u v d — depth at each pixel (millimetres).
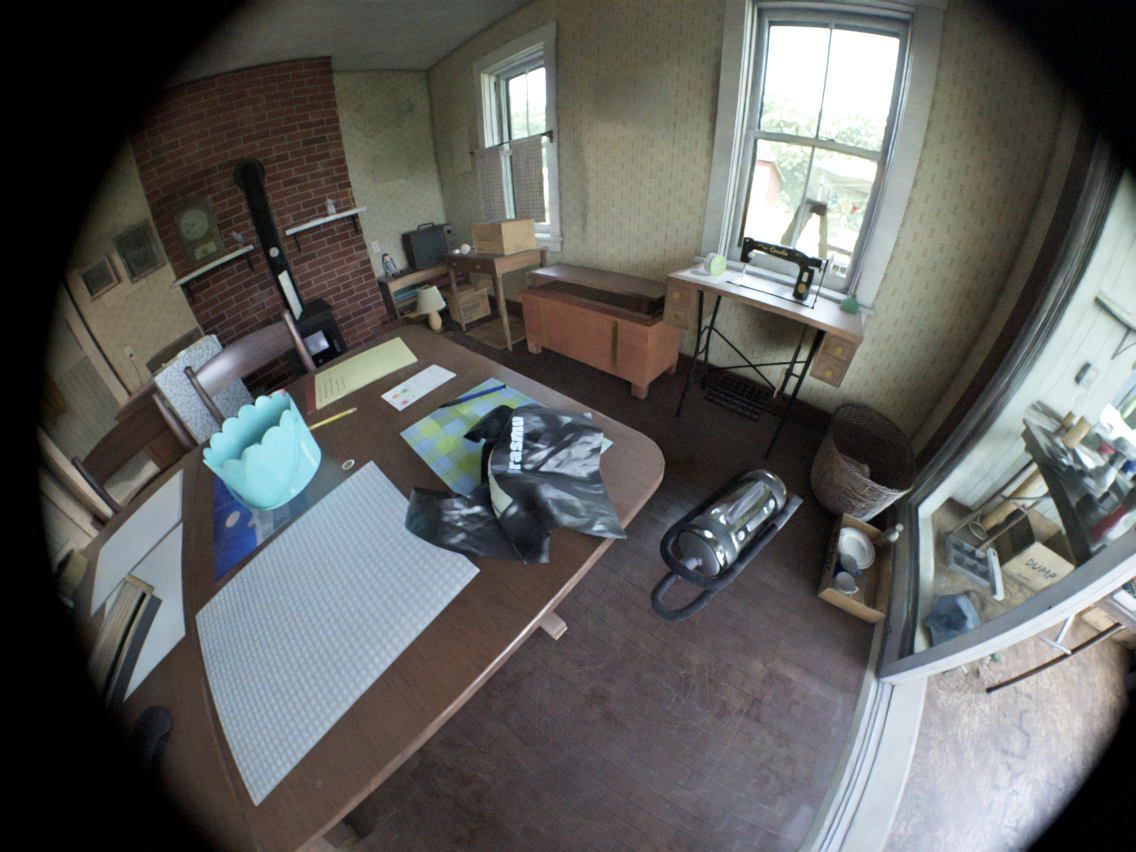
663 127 1225
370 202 1992
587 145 1502
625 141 1377
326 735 170
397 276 2335
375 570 313
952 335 975
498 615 297
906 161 720
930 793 391
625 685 805
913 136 639
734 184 1272
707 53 860
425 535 326
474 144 1913
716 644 895
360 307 2179
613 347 1762
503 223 1719
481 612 297
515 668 825
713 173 1245
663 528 1231
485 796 531
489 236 1826
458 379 629
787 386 1700
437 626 280
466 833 440
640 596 1024
